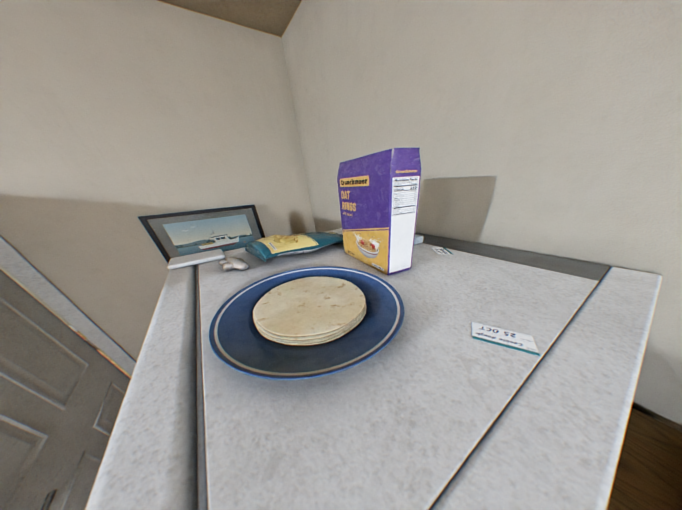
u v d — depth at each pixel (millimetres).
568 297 295
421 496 120
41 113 697
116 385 1048
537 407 161
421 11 488
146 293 1068
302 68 918
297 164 1223
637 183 340
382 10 558
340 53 722
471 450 140
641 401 435
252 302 322
